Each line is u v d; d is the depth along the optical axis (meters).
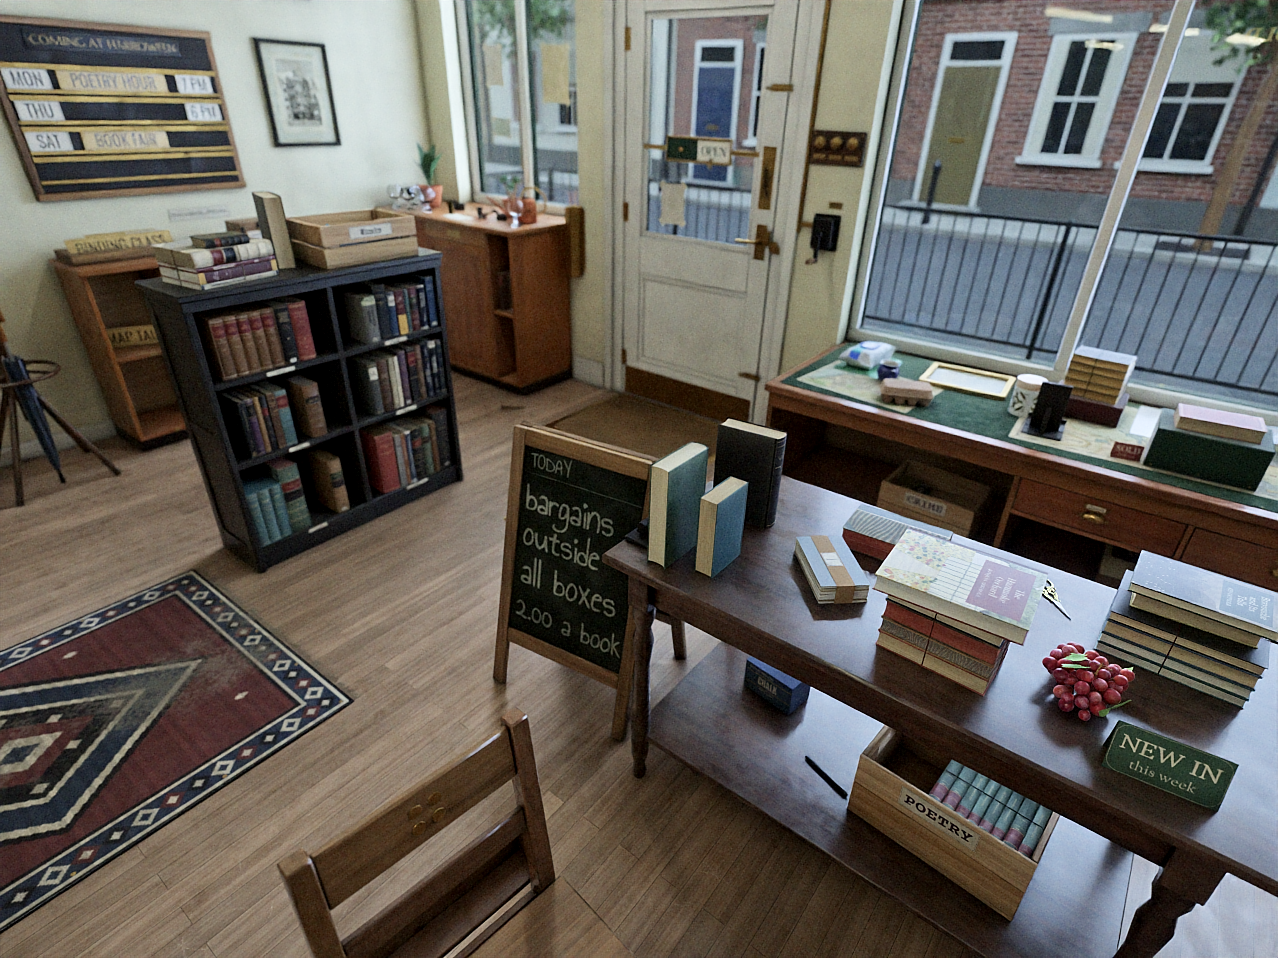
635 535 1.687
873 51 2.935
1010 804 1.589
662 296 4.073
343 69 4.184
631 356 4.371
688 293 3.955
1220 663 1.263
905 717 1.352
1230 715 1.254
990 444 2.542
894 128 3.105
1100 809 1.177
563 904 1.233
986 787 1.629
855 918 1.678
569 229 4.165
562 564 2.082
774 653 1.503
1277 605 1.281
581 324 4.527
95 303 3.292
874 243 3.346
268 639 2.458
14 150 3.201
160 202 3.680
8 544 2.933
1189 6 2.414
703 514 1.509
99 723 2.130
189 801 1.907
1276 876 0.999
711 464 3.694
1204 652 1.275
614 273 4.212
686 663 2.403
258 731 2.112
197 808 1.894
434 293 3.035
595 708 2.220
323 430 2.817
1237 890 1.769
